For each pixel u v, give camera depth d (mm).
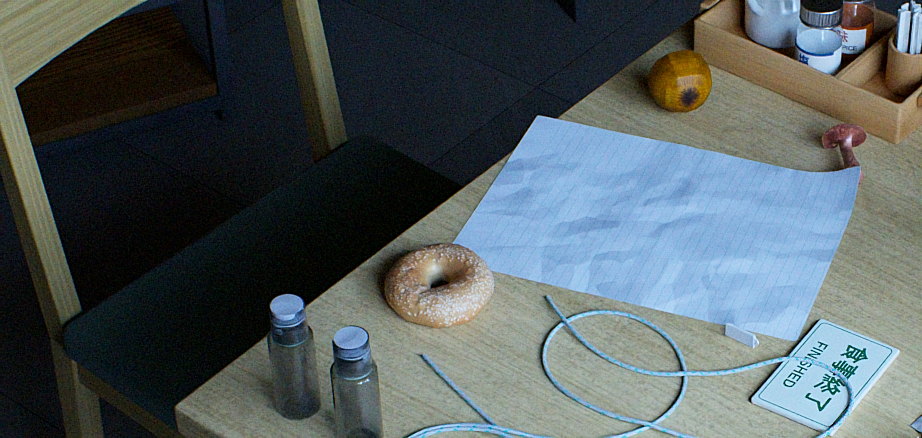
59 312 2214
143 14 3273
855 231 1900
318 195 2362
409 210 2349
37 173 2142
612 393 1742
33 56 2124
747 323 1807
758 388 1752
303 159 3132
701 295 1830
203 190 3073
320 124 2430
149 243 2985
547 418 1718
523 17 3411
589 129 1991
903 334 1805
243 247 2295
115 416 2738
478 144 3171
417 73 3294
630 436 1707
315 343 1771
